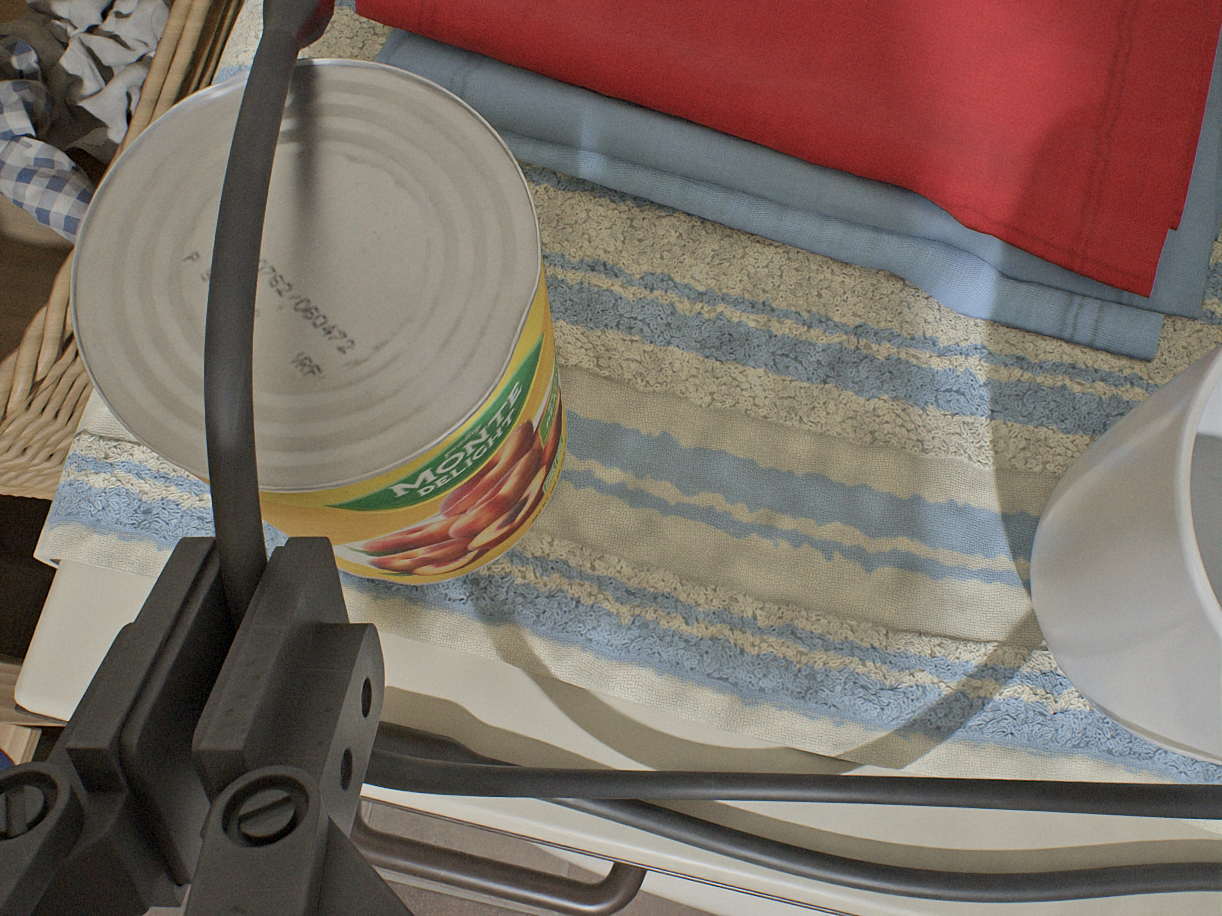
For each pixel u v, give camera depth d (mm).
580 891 329
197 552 147
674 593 255
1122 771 243
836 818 245
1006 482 262
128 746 122
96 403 273
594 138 269
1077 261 262
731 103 265
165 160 175
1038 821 244
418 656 255
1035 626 252
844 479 263
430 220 171
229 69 299
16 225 750
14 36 754
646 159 269
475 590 255
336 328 166
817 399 269
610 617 254
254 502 144
